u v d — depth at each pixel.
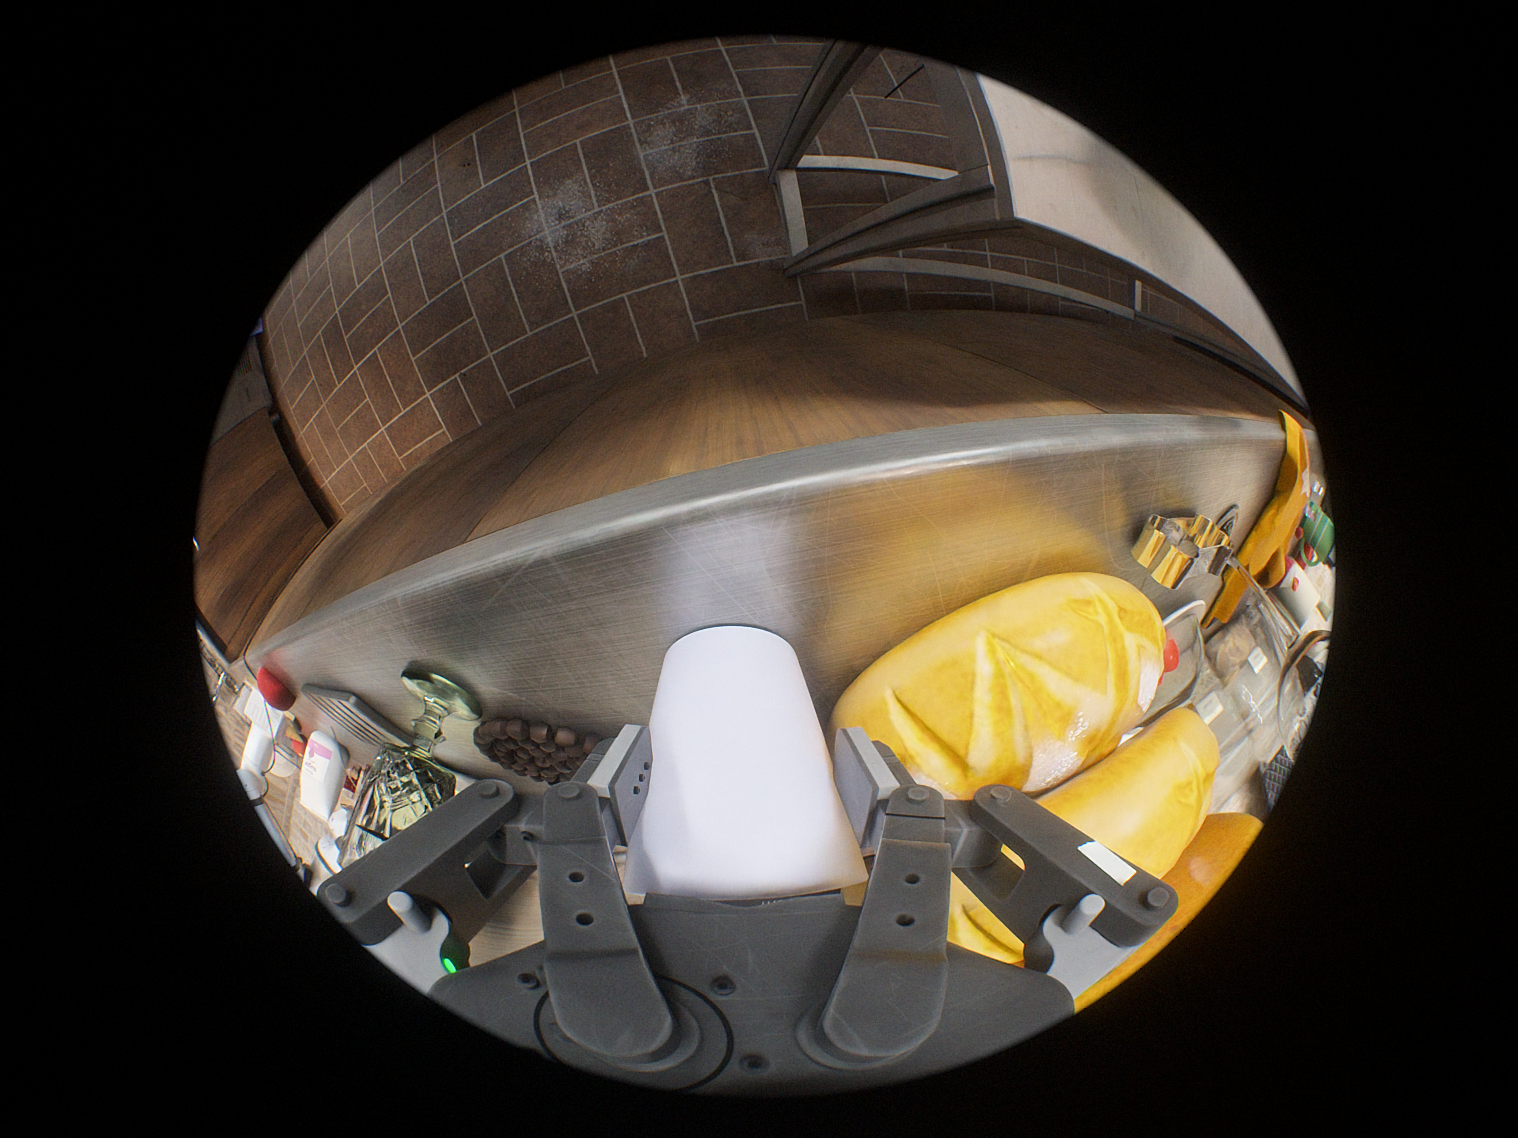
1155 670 0.113
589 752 0.208
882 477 0.113
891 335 0.408
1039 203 0.082
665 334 0.788
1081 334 0.416
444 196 0.336
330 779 0.286
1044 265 0.624
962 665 0.131
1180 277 0.080
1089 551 0.144
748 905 0.213
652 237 0.606
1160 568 0.118
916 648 0.153
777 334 0.566
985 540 0.133
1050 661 0.114
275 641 0.157
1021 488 0.117
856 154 0.458
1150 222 0.060
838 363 0.308
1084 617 0.117
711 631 0.148
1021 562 0.144
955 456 0.110
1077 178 0.060
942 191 0.126
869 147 0.438
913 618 0.161
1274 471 0.105
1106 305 0.575
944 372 0.246
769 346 0.461
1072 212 0.080
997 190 0.089
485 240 0.497
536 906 0.267
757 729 0.111
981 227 0.127
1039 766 0.116
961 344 0.331
